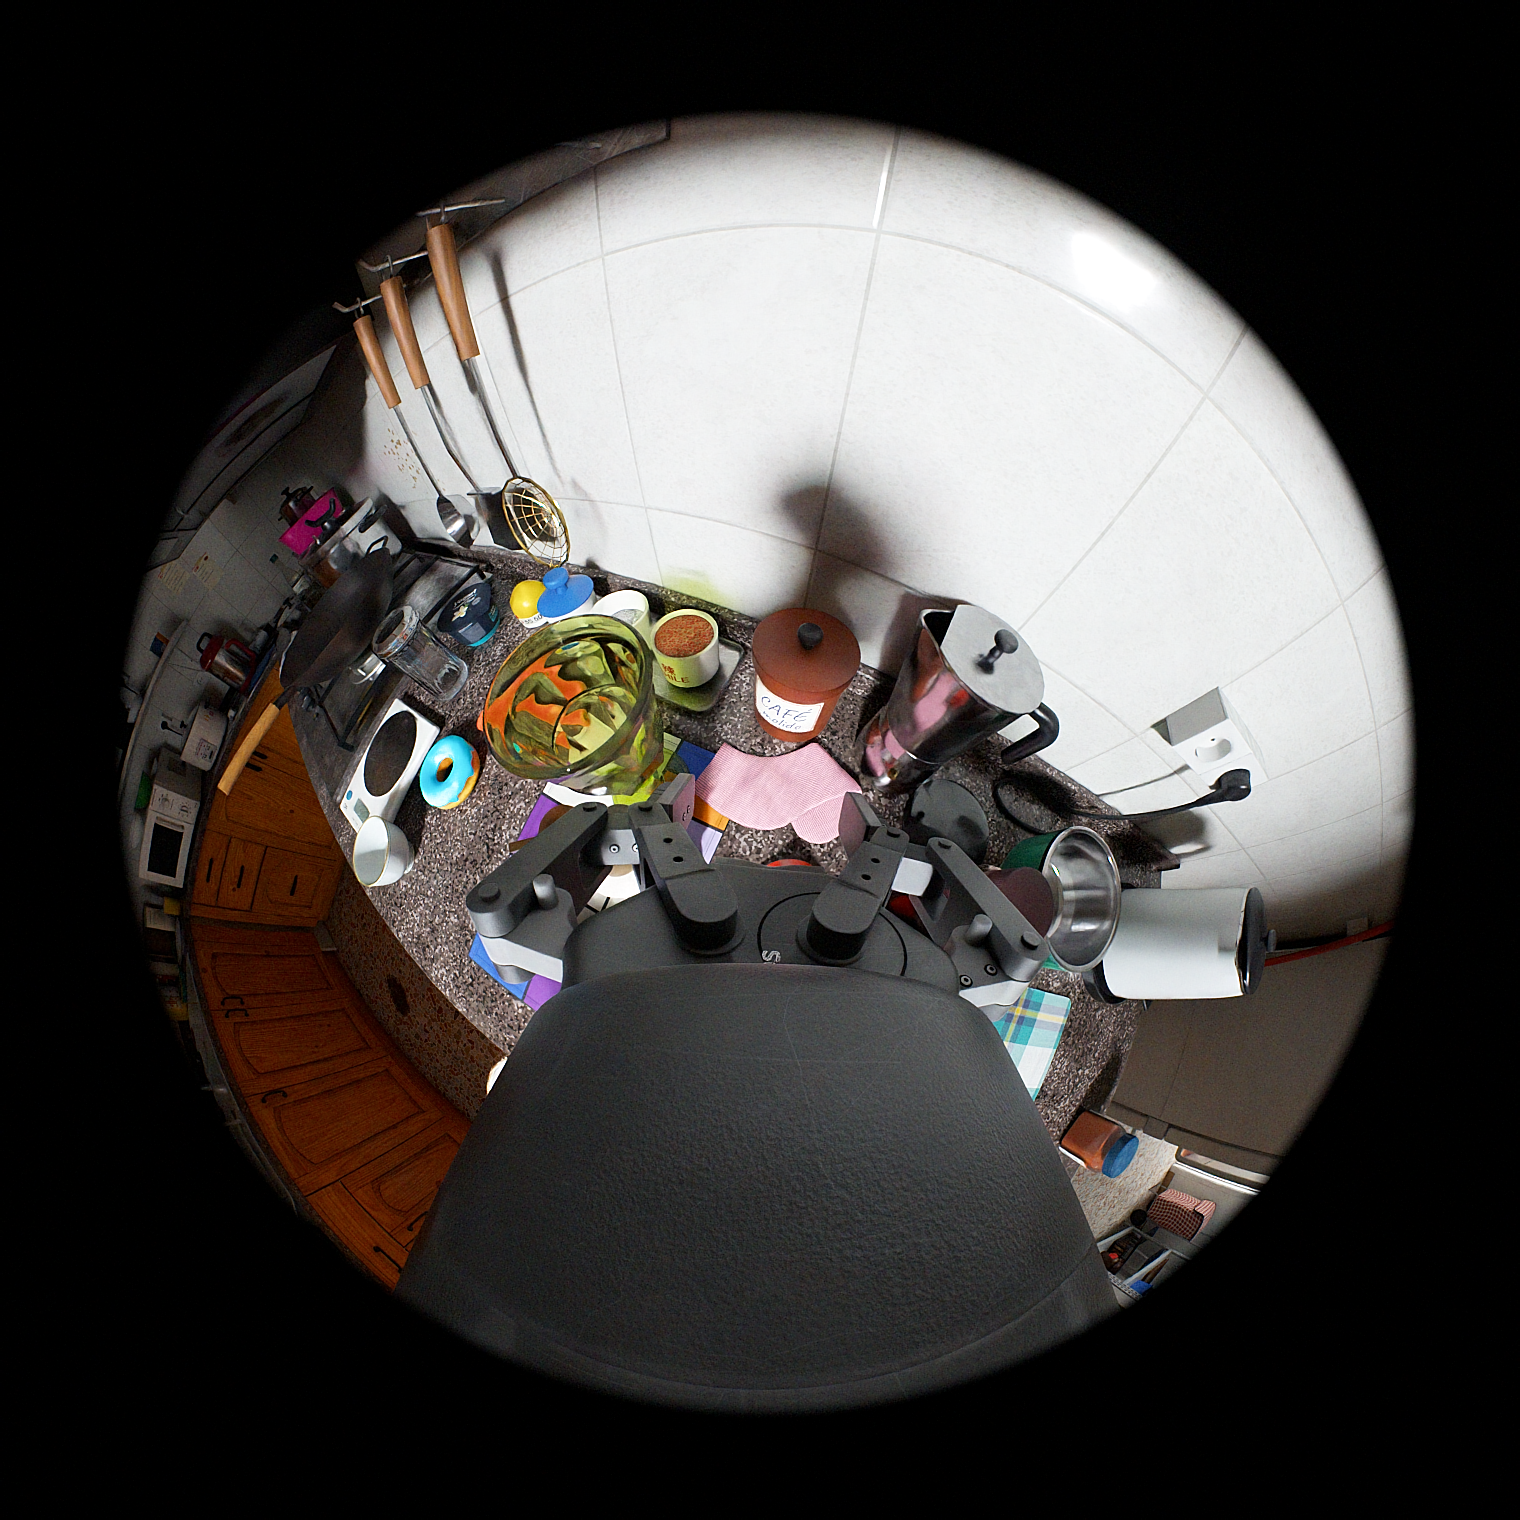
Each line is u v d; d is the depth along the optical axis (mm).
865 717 383
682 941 56
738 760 348
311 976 488
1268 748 107
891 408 135
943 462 152
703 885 62
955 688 184
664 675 363
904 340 91
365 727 322
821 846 327
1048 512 141
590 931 54
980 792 359
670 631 334
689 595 394
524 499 312
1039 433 102
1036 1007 263
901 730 261
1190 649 132
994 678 179
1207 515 63
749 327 107
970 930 68
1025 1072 231
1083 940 242
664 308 97
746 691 385
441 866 280
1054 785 340
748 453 201
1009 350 70
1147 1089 349
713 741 360
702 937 54
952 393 109
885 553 239
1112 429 72
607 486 269
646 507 284
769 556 293
